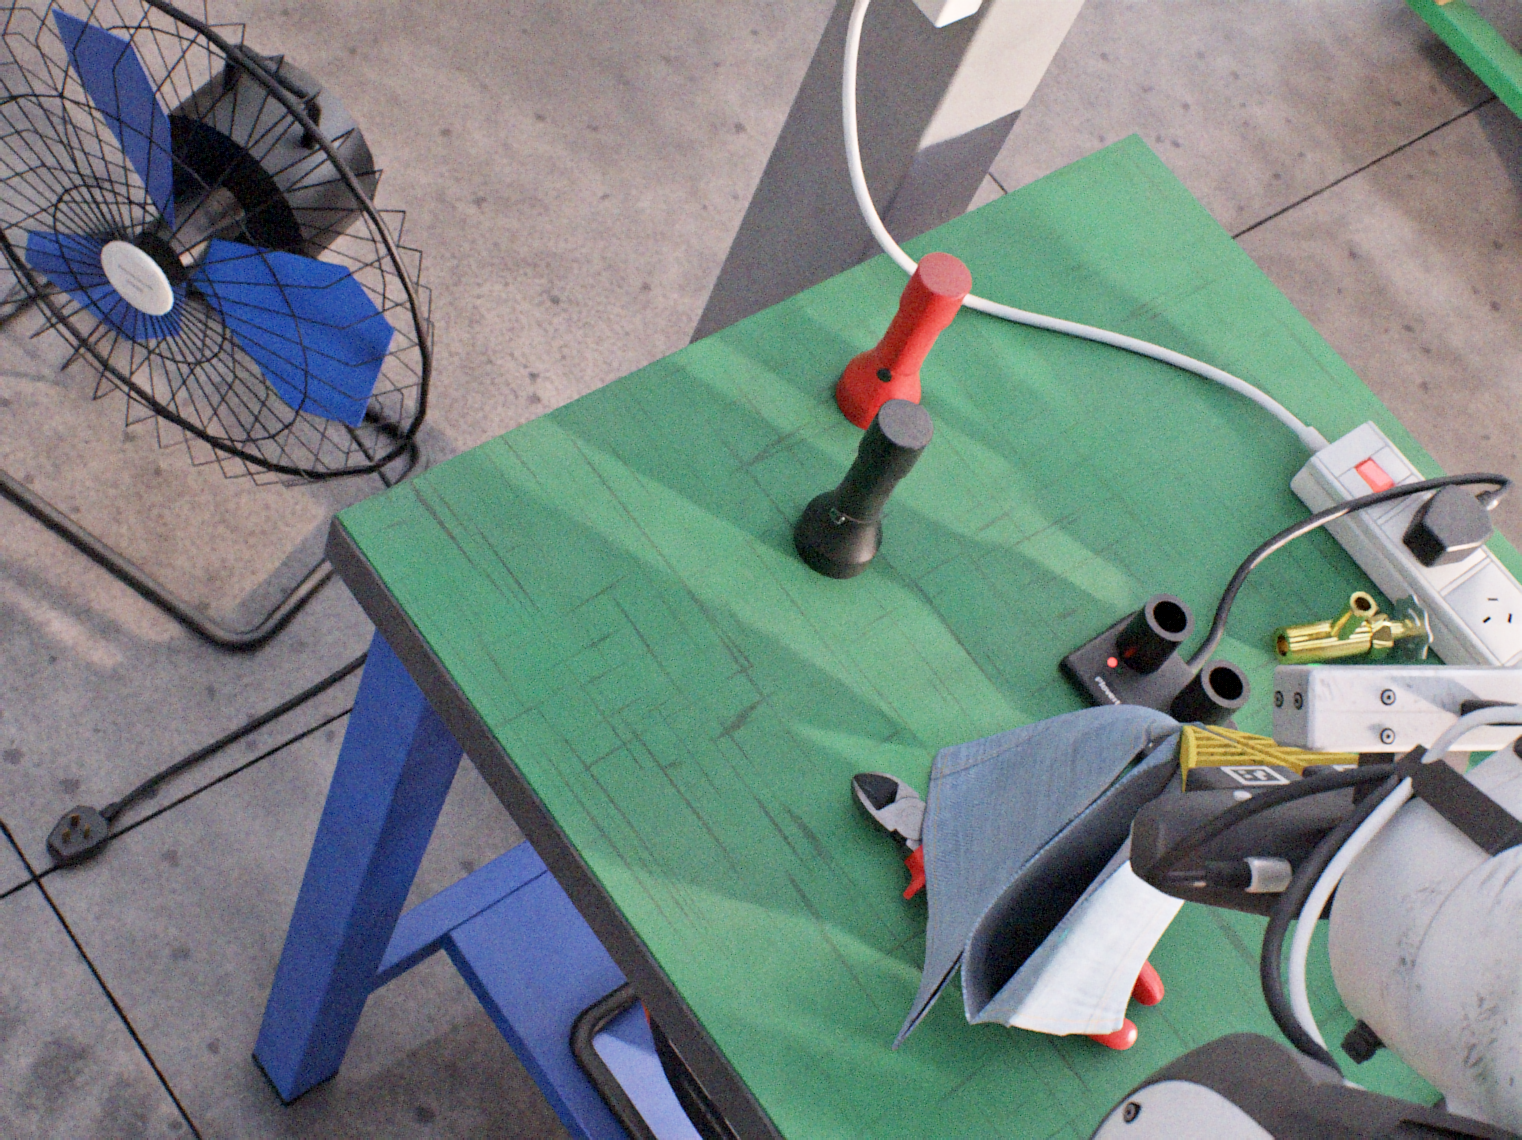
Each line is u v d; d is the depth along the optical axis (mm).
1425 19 2641
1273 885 688
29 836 1740
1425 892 616
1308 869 620
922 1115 977
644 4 2447
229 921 1751
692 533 1108
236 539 1936
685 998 974
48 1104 1636
